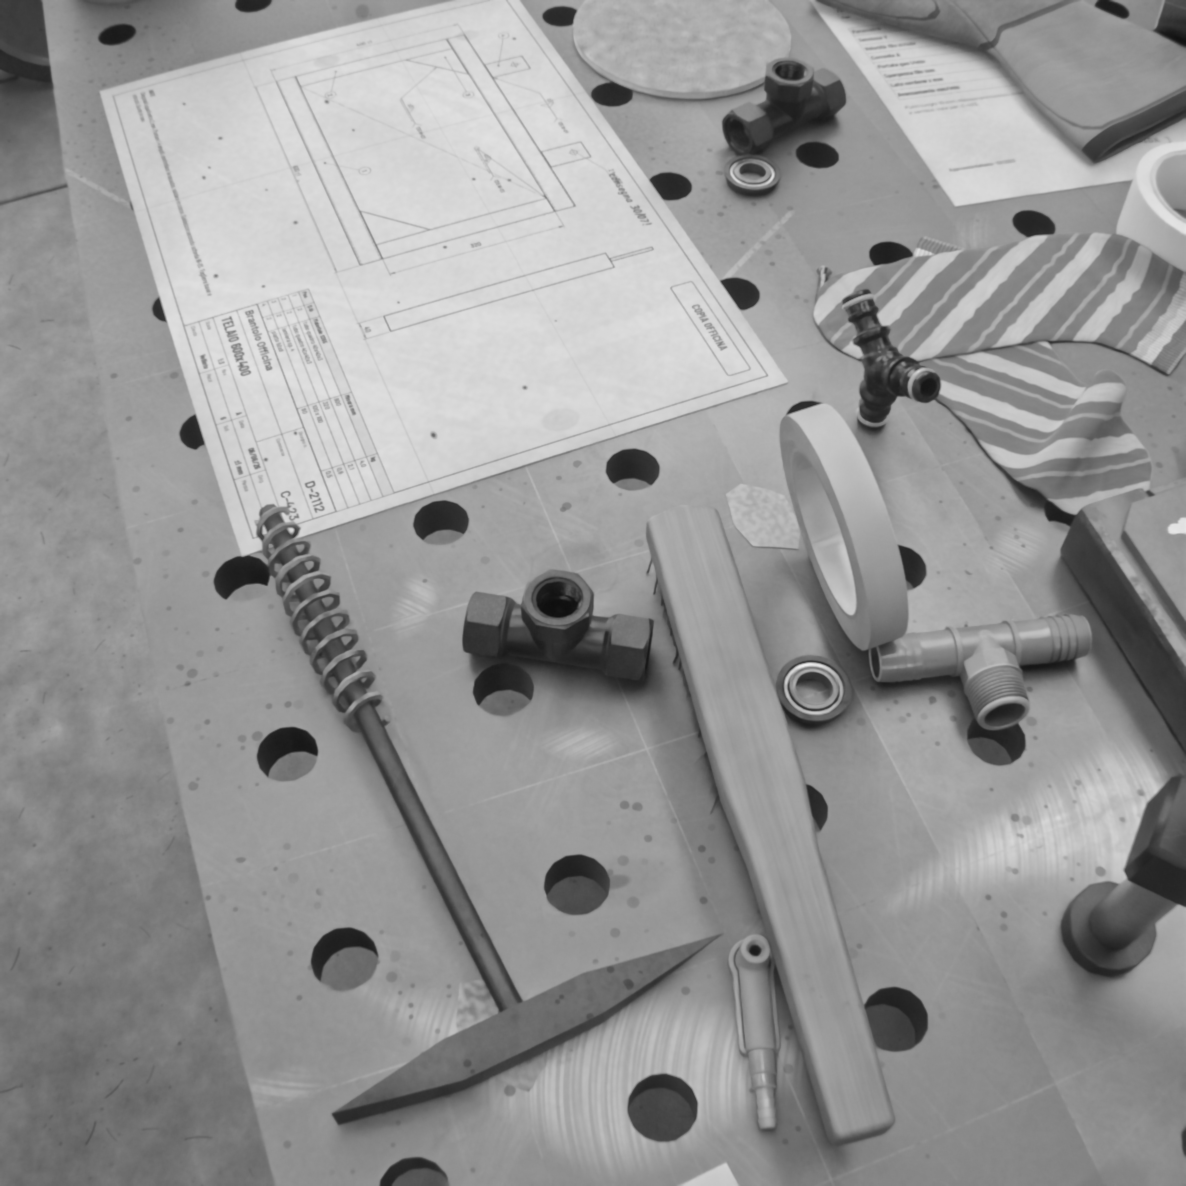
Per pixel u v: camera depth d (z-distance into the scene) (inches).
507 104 34.22
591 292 30.23
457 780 23.47
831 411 22.94
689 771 23.58
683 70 34.78
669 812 23.14
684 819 23.06
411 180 32.47
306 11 36.90
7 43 86.18
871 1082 18.87
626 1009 21.17
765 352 29.21
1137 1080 20.33
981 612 25.45
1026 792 23.30
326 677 23.77
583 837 22.87
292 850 22.70
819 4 37.10
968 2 35.46
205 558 26.13
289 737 24.37
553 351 29.20
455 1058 20.03
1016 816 23.04
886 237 31.43
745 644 23.12
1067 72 34.38
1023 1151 19.75
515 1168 19.73
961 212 32.00
